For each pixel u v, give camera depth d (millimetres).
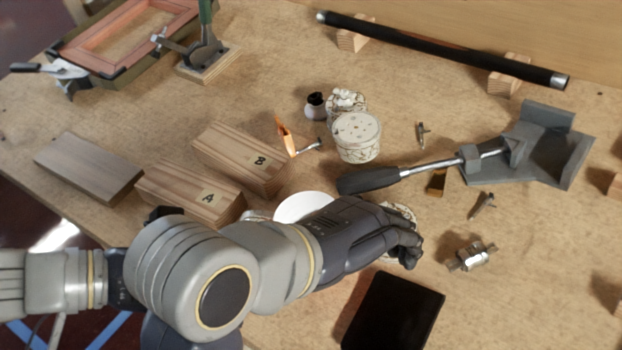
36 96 1064
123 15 1178
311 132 876
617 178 700
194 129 926
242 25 1113
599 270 645
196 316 321
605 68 825
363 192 759
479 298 646
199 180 793
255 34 1084
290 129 889
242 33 1094
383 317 635
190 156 884
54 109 1027
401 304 642
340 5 1068
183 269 318
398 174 749
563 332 604
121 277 536
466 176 758
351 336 626
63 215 870
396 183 780
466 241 700
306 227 442
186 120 945
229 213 759
